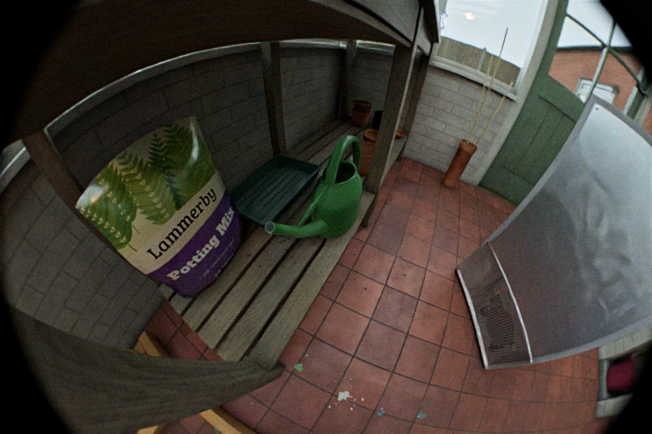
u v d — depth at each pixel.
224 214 0.423
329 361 0.527
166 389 0.073
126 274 0.389
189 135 0.303
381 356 0.544
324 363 0.522
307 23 0.153
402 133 1.132
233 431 0.286
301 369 0.502
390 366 0.520
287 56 0.657
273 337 0.390
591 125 0.153
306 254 0.547
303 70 0.799
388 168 0.867
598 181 0.167
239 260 0.513
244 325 0.399
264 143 0.839
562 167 0.267
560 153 0.266
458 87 0.845
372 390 0.466
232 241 0.468
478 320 0.585
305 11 0.096
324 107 1.161
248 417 0.366
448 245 0.865
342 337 0.584
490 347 0.497
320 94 1.044
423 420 0.381
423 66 0.797
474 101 0.850
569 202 0.257
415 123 1.161
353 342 0.575
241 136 0.692
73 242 0.197
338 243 0.580
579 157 0.210
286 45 0.578
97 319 0.267
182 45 0.135
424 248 0.846
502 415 0.325
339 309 0.650
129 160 0.199
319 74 0.927
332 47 0.829
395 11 0.158
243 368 0.252
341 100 1.282
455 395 0.428
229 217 0.444
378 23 0.153
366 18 0.128
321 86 1.008
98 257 0.282
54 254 0.137
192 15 0.052
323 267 0.525
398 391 0.460
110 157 0.261
